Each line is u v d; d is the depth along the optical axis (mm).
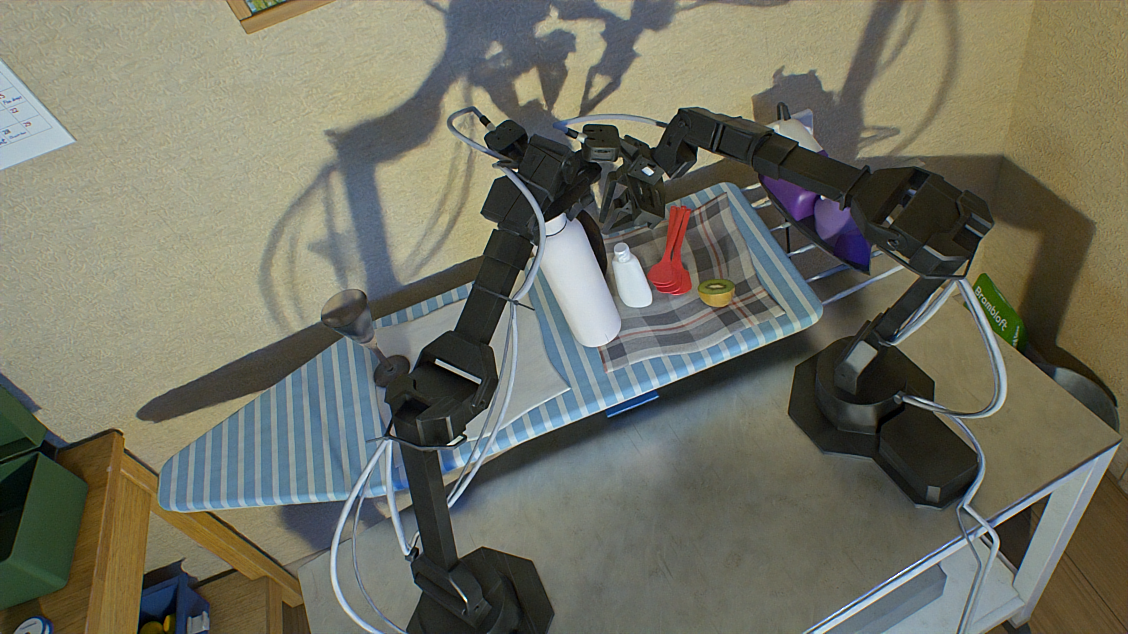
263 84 1194
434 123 1321
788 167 930
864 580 1049
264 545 2010
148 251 1334
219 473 1333
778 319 1256
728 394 1279
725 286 1279
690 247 1400
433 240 1490
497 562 1181
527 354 1333
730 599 1075
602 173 1495
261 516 1924
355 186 1361
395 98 1270
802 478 1159
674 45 1349
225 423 1402
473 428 1263
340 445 1308
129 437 1617
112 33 1087
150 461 1683
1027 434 1121
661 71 1378
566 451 1285
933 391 1187
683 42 1350
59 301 1352
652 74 1376
